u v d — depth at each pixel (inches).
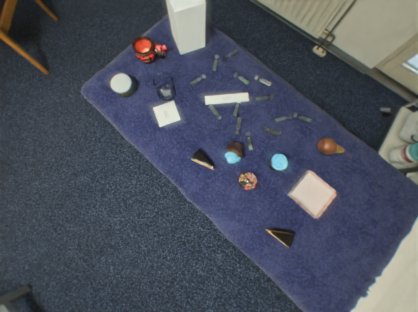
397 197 32.32
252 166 33.37
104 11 71.26
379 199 32.10
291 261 30.29
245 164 33.47
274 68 66.20
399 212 31.83
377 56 59.50
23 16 70.90
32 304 51.33
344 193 32.50
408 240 30.83
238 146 31.63
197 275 52.80
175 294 51.85
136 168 59.00
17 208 56.56
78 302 51.46
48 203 56.85
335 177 33.05
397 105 63.28
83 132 61.44
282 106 35.83
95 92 36.25
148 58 35.40
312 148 34.15
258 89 36.55
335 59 66.91
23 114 62.75
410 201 32.20
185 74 37.22
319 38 66.43
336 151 32.23
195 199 32.42
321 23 57.70
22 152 60.09
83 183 58.06
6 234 55.04
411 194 32.43
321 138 34.52
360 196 32.37
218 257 53.74
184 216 56.03
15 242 54.60
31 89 64.63
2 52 67.68
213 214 31.72
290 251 30.53
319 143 32.69
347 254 30.53
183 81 36.94
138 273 52.92
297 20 61.66
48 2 72.20
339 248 30.73
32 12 71.26
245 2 72.05
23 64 66.64
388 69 63.24
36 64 60.63
